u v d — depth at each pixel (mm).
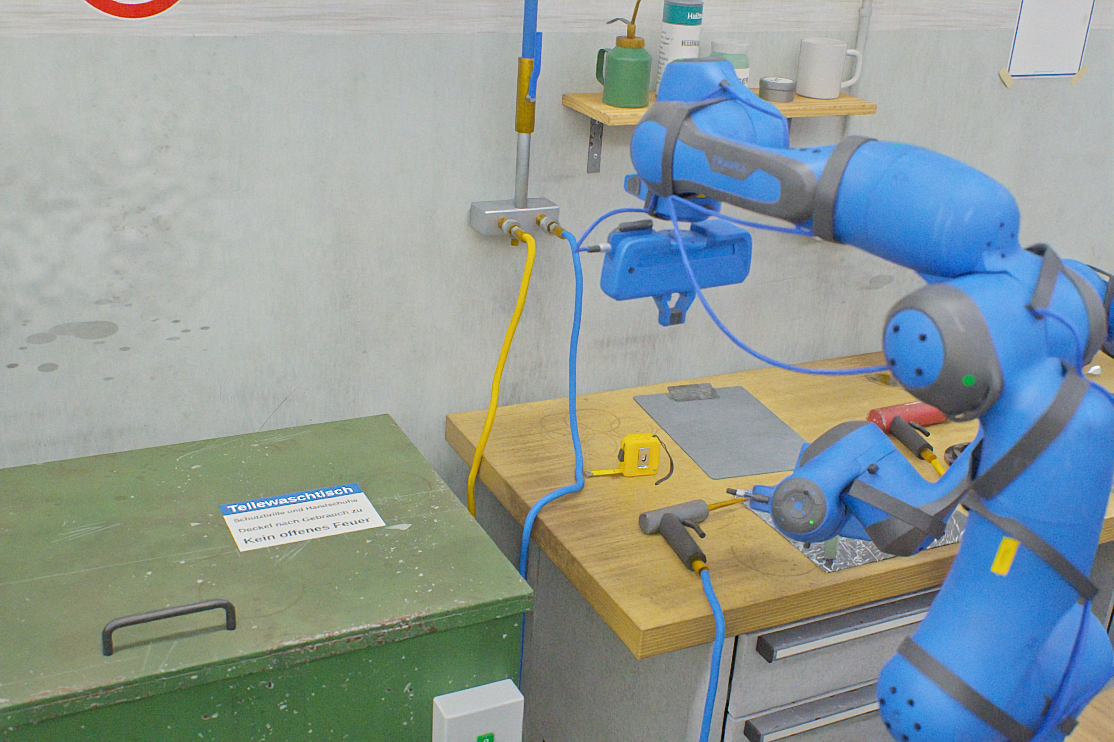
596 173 2245
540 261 2262
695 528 1894
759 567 1839
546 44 2109
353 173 2044
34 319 1907
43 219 1859
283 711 1537
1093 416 1051
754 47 2292
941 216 1114
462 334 2247
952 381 1064
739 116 1353
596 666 2198
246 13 1877
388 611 1570
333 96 1982
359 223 2081
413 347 2213
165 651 1468
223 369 2072
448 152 2104
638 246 1475
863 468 1566
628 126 2238
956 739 1110
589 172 2231
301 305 2090
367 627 1538
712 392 2385
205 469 1875
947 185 1122
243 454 1926
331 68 1964
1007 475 1075
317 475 1880
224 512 1764
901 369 1094
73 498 1773
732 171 1259
